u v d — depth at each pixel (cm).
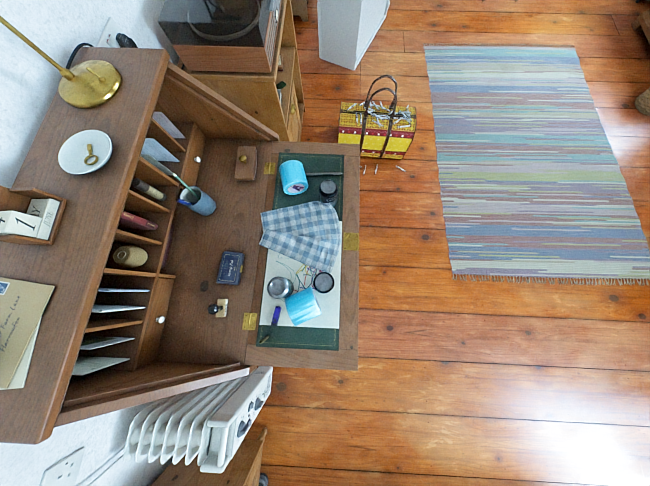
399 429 118.4
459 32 196.3
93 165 43.2
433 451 115.8
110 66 48.9
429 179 157.9
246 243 68.0
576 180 156.4
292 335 61.0
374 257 143.3
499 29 197.0
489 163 160.5
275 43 87.6
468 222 148.6
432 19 200.9
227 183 73.5
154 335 58.3
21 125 45.5
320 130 169.7
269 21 77.8
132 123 46.3
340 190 72.6
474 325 132.0
